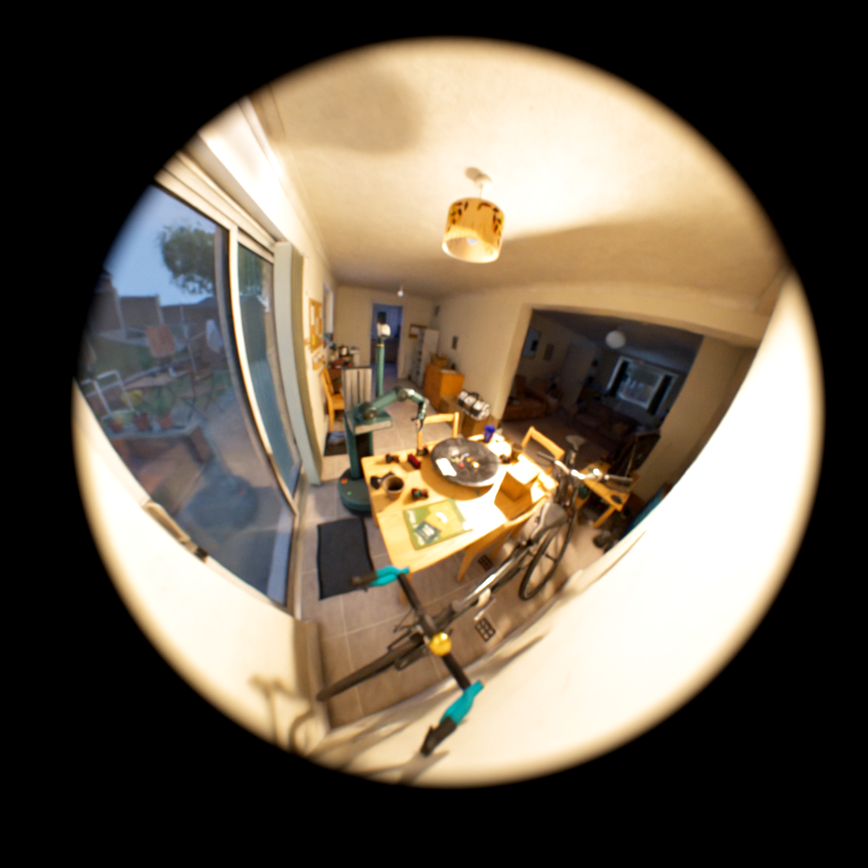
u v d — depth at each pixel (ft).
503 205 2.386
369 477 3.208
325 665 1.664
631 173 0.996
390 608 2.832
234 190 0.982
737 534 0.460
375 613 2.682
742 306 1.574
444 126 1.076
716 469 1.120
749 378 1.127
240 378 2.228
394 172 1.854
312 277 4.638
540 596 3.312
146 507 0.583
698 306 2.338
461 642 2.432
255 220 1.668
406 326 15.368
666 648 0.360
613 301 4.075
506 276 6.166
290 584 2.533
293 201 2.112
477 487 3.470
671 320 2.988
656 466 5.903
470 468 3.805
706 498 1.021
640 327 7.299
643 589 0.955
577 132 0.823
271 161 1.123
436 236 4.009
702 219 0.964
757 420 0.739
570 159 1.164
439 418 5.075
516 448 4.647
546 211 2.241
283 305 2.911
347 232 3.906
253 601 1.125
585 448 10.642
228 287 1.630
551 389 17.337
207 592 0.683
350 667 1.751
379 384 4.177
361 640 2.189
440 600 3.145
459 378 11.379
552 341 15.231
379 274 8.506
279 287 2.740
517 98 0.664
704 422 4.305
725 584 0.344
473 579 3.655
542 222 2.572
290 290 2.873
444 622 1.305
